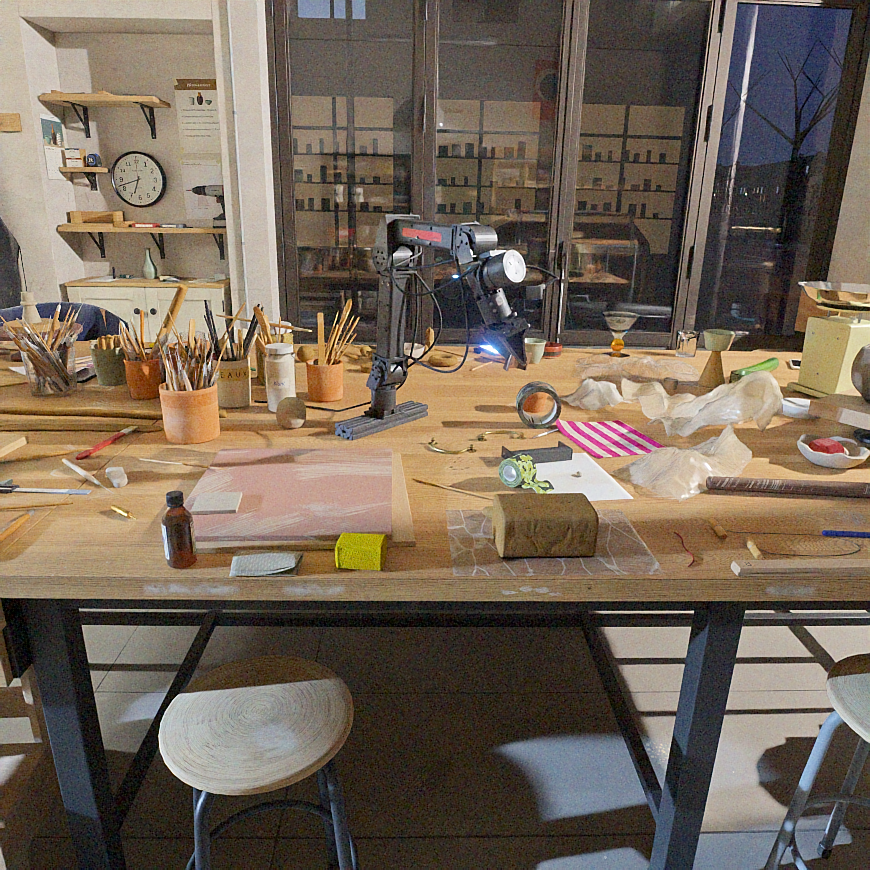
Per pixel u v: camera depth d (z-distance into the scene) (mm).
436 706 1889
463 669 2043
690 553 1084
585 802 1592
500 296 1327
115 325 2651
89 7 3066
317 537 1080
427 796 1600
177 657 2063
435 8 3264
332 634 2193
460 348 2576
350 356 2382
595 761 1712
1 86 3158
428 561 1048
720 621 1110
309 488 1251
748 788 1637
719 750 1753
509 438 1604
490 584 1006
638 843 1489
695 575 1024
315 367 1821
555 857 1454
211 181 3611
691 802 1236
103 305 3511
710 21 3319
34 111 3215
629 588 1015
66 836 1472
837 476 1419
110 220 3622
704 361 2457
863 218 3424
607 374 2173
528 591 1011
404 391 1978
